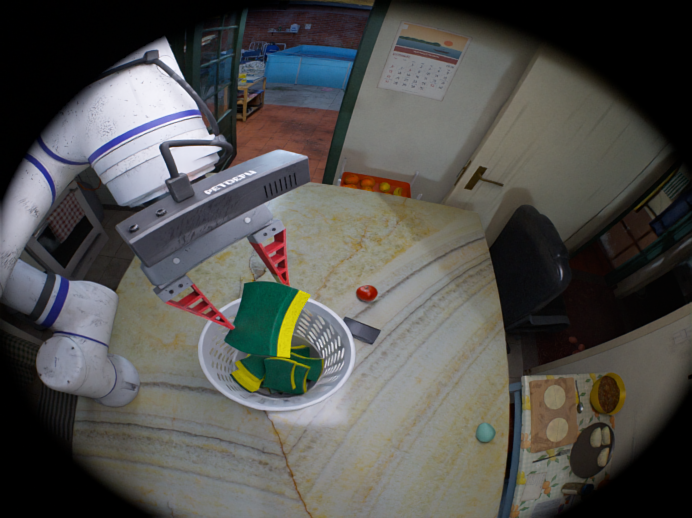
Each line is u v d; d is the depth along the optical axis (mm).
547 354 1935
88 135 130
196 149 181
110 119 127
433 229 1261
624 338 1086
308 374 701
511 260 1338
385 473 671
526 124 964
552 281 1004
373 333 910
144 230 133
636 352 988
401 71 1005
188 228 152
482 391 871
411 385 851
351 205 1256
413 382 858
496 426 800
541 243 1064
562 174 1188
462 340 972
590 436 861
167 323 820
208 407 703
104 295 597
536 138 1023
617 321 2296
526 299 1202
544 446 817
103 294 594
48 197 158
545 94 793
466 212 1384
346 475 653
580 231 1621
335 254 1087
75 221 1274
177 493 510
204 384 740
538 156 1117
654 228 1971
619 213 1608
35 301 415
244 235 266
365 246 1134
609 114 778
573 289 2400
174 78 134
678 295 2973
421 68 975
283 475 624
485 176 1290
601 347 1224
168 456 581
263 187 175
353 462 681
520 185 1311
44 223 1020
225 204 162
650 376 852
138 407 646
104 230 1871
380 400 809
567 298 2314
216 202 156
